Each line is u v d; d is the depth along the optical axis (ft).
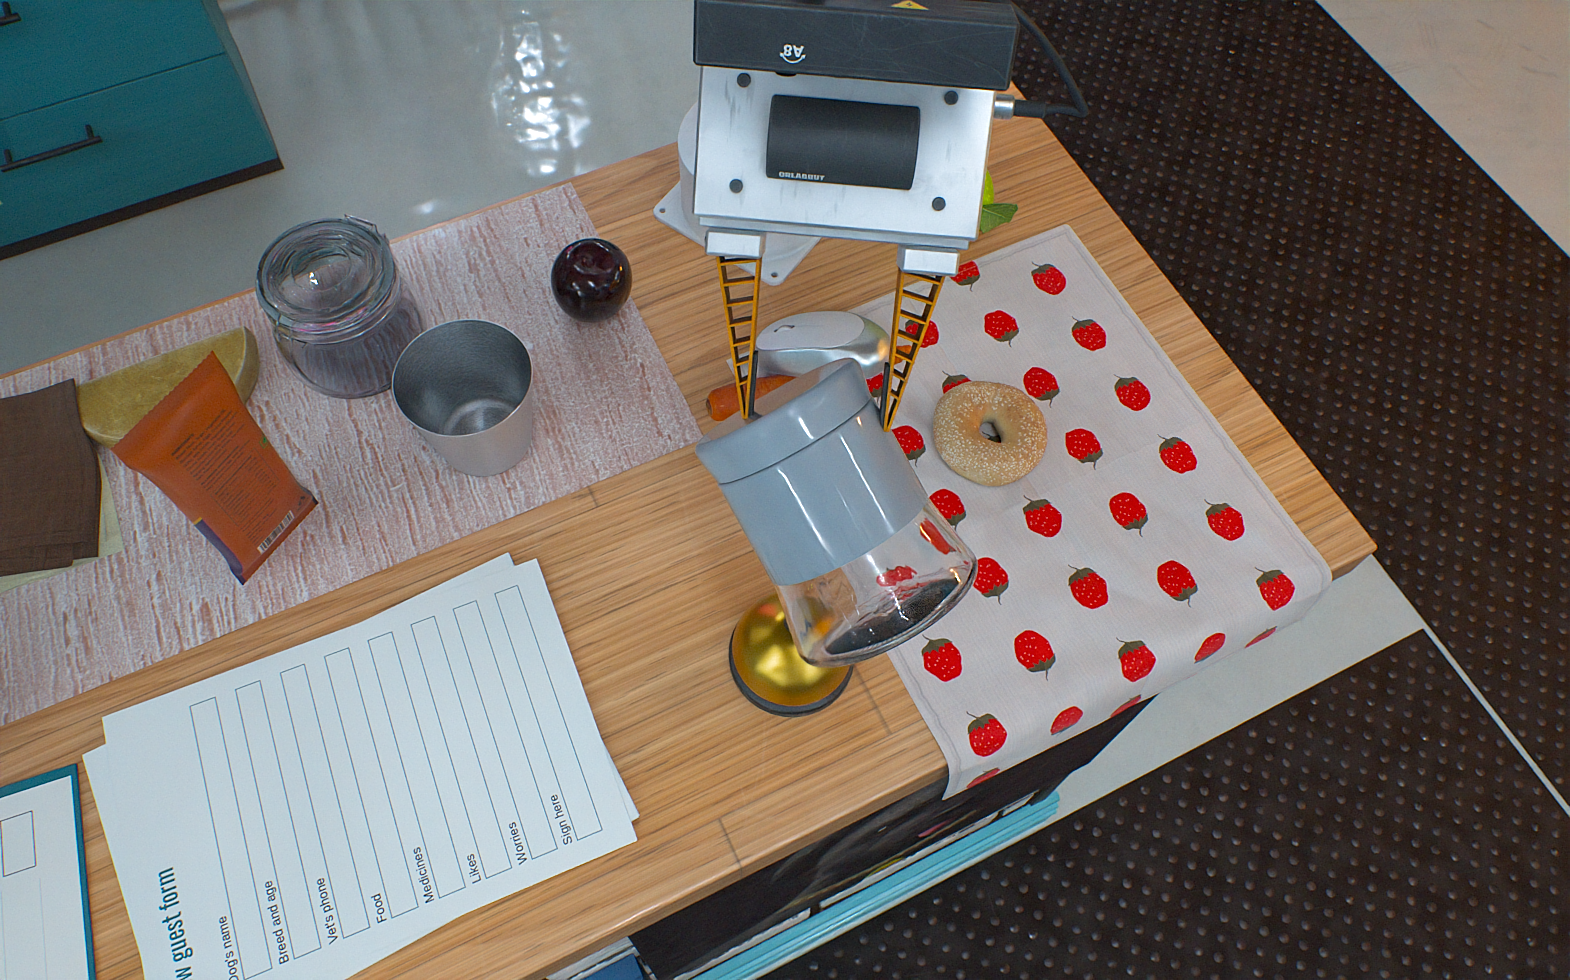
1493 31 8.057
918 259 1.765
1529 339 6.846
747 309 3.049
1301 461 2.873
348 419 2.868
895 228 1.739
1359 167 7.440
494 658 2.580
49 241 6.930
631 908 2.360
